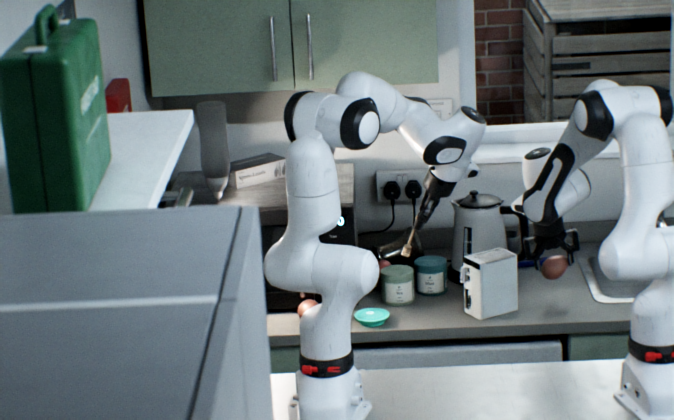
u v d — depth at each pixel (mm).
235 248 1531
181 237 1571
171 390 1195
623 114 3083
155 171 1968
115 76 3308
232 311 1360
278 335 3591
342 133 2949
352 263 3024
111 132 2186
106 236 1588
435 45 3644
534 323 3572
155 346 1286
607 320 3565
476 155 4071
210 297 1393
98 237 1586
